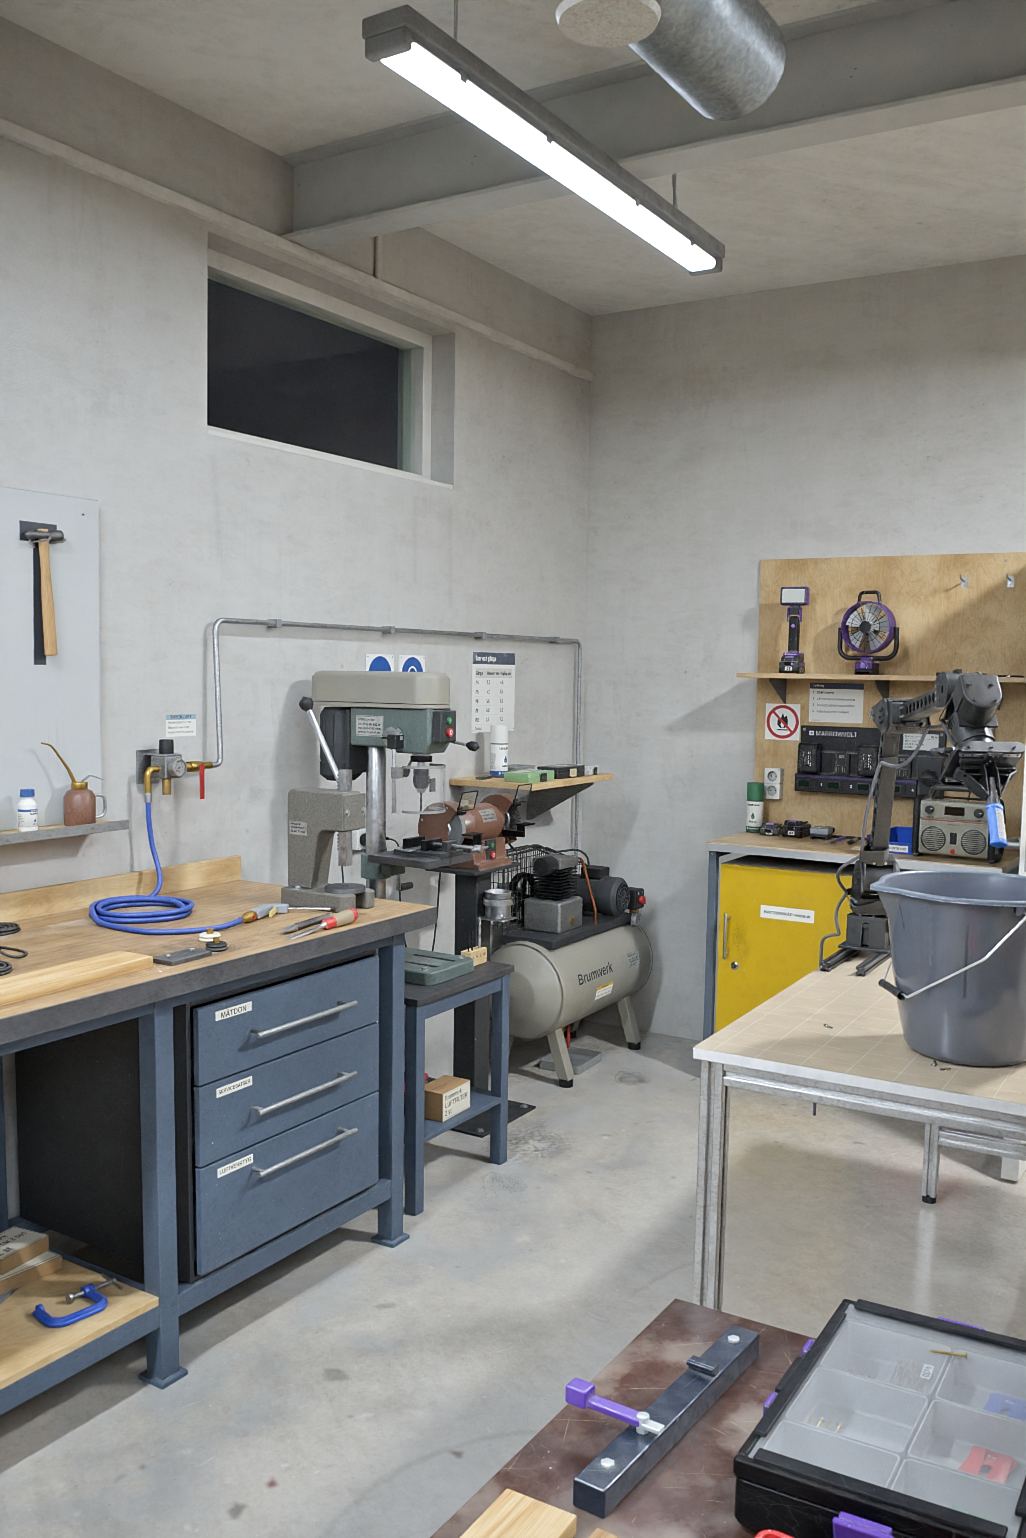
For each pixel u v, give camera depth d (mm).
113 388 3160
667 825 5207
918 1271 3175
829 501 4758
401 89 3180
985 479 4455
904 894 1956
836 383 4712
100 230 3090
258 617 3660
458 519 4497
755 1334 1624
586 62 3021
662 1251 3279
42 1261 2673
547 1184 3706
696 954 5177
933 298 4503
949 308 4476
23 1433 2429
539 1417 2527
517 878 4706
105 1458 2359
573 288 4855
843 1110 4371
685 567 5087
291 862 3254
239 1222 2779
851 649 4740
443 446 4469
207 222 3390
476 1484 2309
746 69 2153
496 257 4500
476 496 4585
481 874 4081
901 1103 1895
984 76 2650
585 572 5318
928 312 4516
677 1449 1429
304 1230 2988
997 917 1885
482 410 4585
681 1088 4589
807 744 4750
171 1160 2601
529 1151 3962
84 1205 2858
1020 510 4400
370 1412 2535
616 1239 3347
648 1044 5132
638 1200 3600
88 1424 2466
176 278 3311
